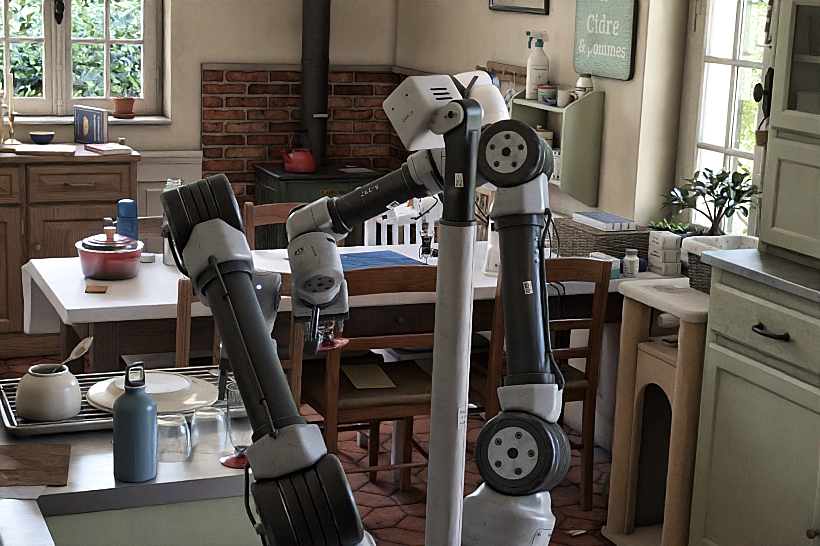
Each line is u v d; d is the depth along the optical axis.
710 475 3.941
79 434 2.625
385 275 4.196
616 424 4.404
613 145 5.240
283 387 1.960
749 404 3.762
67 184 6.133
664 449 4.490
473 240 1.937
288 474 1.907
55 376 2.615
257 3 6.822
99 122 6.388
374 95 7.138
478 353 4.814
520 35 5.883
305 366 4.707
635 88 5.083
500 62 6.064
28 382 2.609
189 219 2.040
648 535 4.451
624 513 4.439
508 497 2.136
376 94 7.136
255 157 6.962
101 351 4.075
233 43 6.817
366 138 7.161
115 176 6.236
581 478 4.710
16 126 6.502
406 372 4.627
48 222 6.165
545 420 2.163
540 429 2.132
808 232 3.735
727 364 3.833
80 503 2.350
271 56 6.903
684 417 4.076
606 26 5.207
